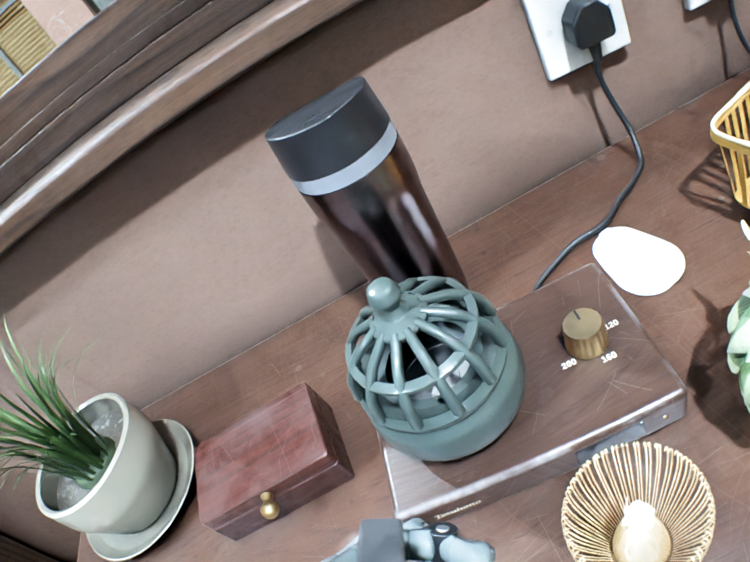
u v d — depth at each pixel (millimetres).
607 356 304
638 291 361
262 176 441
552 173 498
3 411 385
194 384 549
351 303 511
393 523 163
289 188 453
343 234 355
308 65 390
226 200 447
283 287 517
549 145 477
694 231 368
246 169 433
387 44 392
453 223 511
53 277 454
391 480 323
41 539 722
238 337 545
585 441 279
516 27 400
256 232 473
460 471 304
